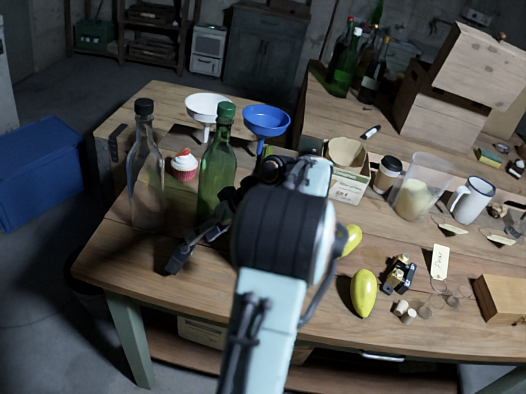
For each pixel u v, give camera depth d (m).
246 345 0.206
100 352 1.142
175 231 0.698
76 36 3.156
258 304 0.205
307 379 1.029
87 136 2.210
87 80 2.892
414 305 0.656
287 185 0.271
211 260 0.658
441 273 0.731
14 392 0.911
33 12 2.525
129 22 2.976
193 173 0.833
